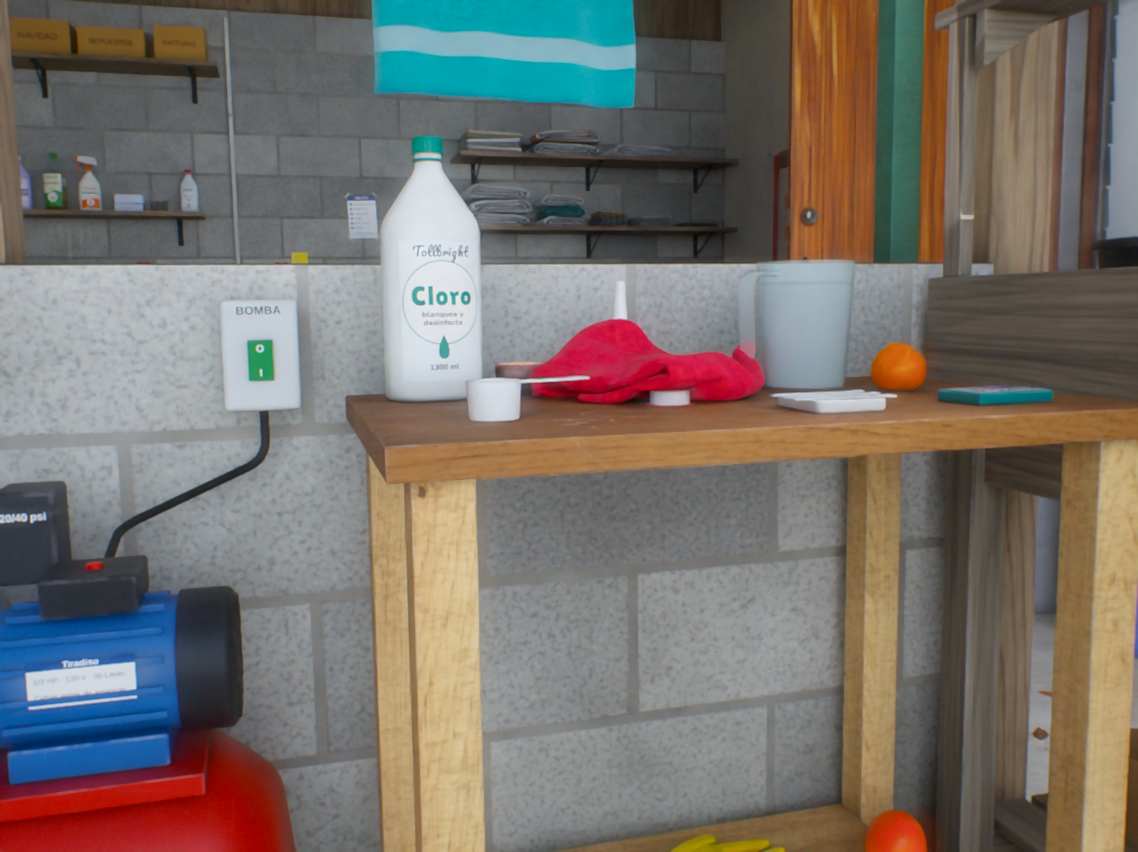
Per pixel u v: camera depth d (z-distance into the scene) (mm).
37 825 853
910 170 1532
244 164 4973
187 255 4946
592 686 1311
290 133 5017
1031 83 1406
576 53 1790
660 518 1313
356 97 5086
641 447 775
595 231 5267
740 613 1359
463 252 1051
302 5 5024
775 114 5070
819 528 1378
